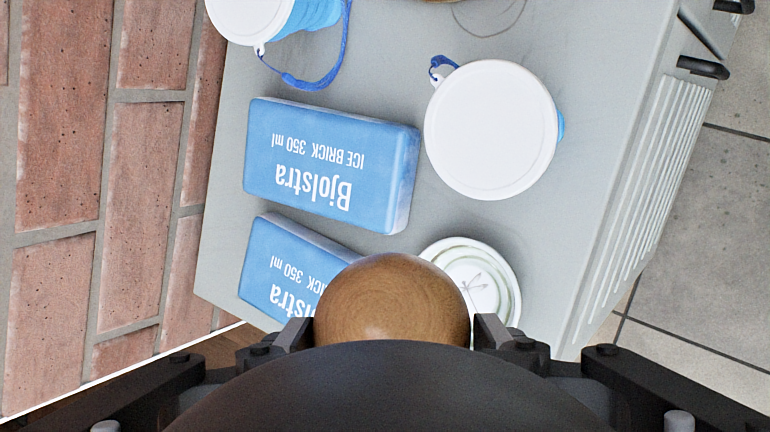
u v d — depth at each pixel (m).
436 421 0.051
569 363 0.161
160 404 0.136
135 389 0.134
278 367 0.070
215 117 0.659
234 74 0.617
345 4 0.544
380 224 0.520
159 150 0.613
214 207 0.658
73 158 0.537
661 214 1.039
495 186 0.404
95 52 0.521
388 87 0.535
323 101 0.570
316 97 0.573
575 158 0.467
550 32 0.463
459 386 0.060
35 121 0.498
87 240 0.576
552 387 0.072
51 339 0.578
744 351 1.194
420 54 0.516
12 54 0.469
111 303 0.627
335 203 0.539
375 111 0.545
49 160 0.519
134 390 0.134
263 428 0.052
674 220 1.220
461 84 0.404
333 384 0.060
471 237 0.519
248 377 0.071
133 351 0.672
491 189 0.405
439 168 0.421
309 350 0.073
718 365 1.220
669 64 0.573
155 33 0.563
